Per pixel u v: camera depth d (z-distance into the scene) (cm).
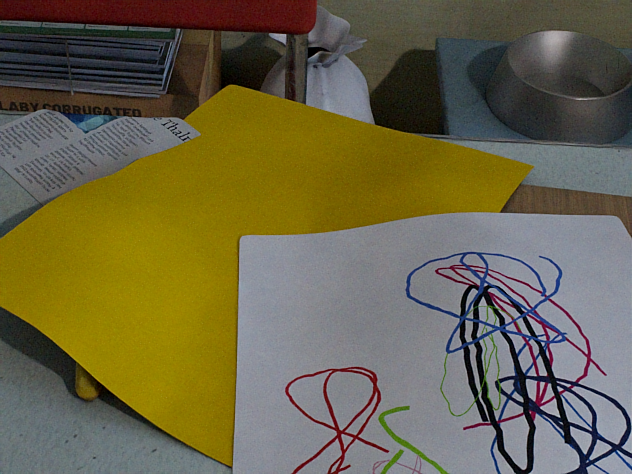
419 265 56.6
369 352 52.7
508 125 131.5
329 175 64.6
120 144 66.3
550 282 54.4
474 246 57.0
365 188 63.1
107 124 67.6
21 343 53.4
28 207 61.3
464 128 130.9
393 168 64.3
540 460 46.5
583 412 48.0
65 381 51.6
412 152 66.1
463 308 53.1
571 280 54.6
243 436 49.5
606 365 50.2
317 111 70.5
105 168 64.4
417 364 51.2
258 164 65.5
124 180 62.1
